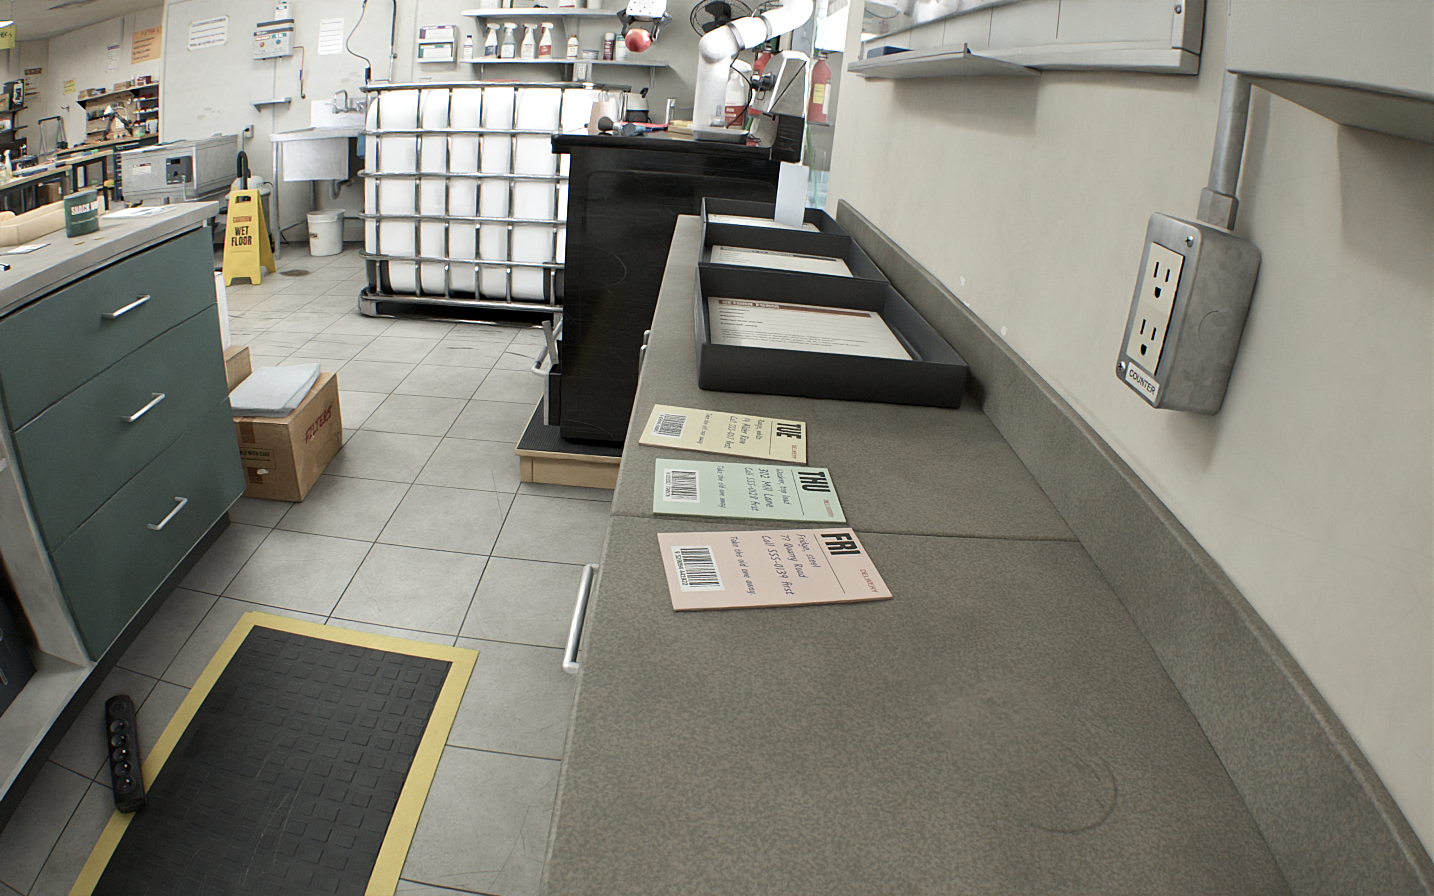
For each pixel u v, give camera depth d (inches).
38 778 37.22
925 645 15.72
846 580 17.60
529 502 86.36
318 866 40.01
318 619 63.03
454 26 179.05
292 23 173.72
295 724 51.02
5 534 38.95
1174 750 12.69
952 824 11.30
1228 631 12.89
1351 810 8.18
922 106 39.82
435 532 78.60
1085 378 21.55
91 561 45.63
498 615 67.78
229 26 173.49
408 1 176.58
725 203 60.99
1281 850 9.58
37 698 39.65
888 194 47.25
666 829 10.97
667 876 10.13
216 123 186.90
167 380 56.34
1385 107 7.08
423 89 123.43
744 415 25.65
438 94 125.69
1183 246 13.63
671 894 9.83
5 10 176.46
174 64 176.32
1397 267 9.12
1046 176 24.39
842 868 10.47
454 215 132.79
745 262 45.58
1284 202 12.26
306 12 174.80
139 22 288.39
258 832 41.00
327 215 183.43
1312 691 10.27
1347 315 10.57
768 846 10.82
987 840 10.96
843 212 58.91
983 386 28.47
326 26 177.36
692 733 12.99
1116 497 18.24
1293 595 11.67
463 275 139.28
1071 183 22.49
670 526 19.22
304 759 48.11
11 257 41.06
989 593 17.62
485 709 56.87
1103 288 20.53
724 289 38.14
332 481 85.21
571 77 189.35
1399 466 9.13
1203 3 13.94
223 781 43.98
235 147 187.21
